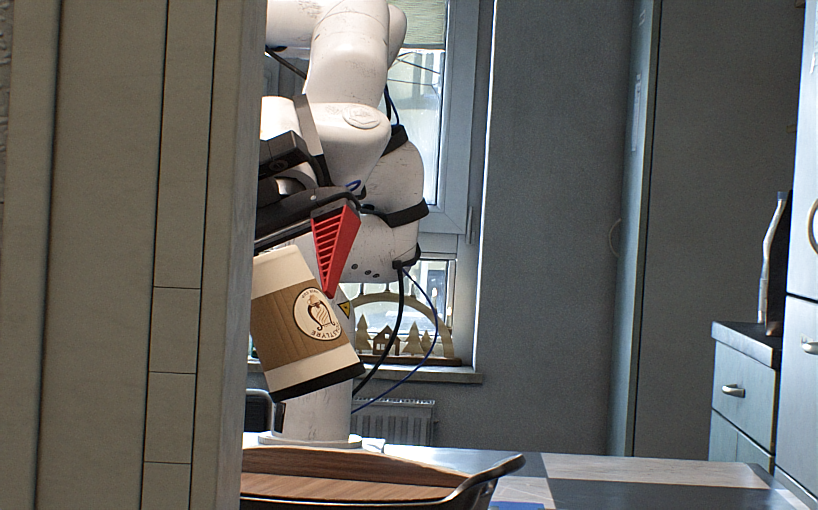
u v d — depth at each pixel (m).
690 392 5.194
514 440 5.808
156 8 0.971
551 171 5.776
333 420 2.642
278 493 1.658
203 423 0.979
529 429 5.806
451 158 5.987
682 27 5.157
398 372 5.776
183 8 0.971
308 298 2.013
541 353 5.797
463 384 5.804
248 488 1.678
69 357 0.978
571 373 5.798
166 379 0.978
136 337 0.977
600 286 5.787
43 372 0.979
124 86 0.973
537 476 2.535
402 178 2.652
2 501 0.976
